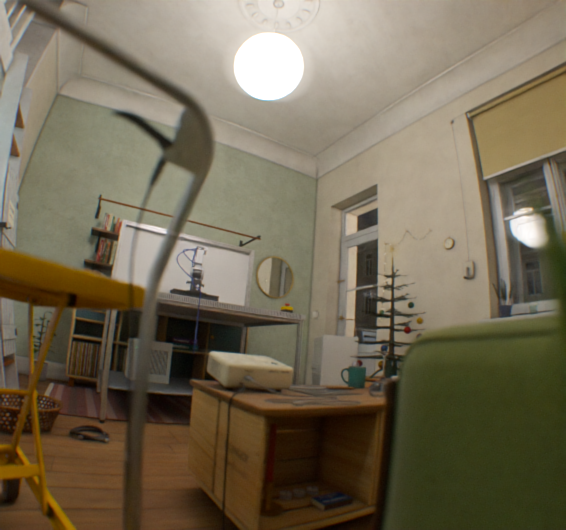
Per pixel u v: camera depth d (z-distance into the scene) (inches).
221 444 36.41
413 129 144.32
